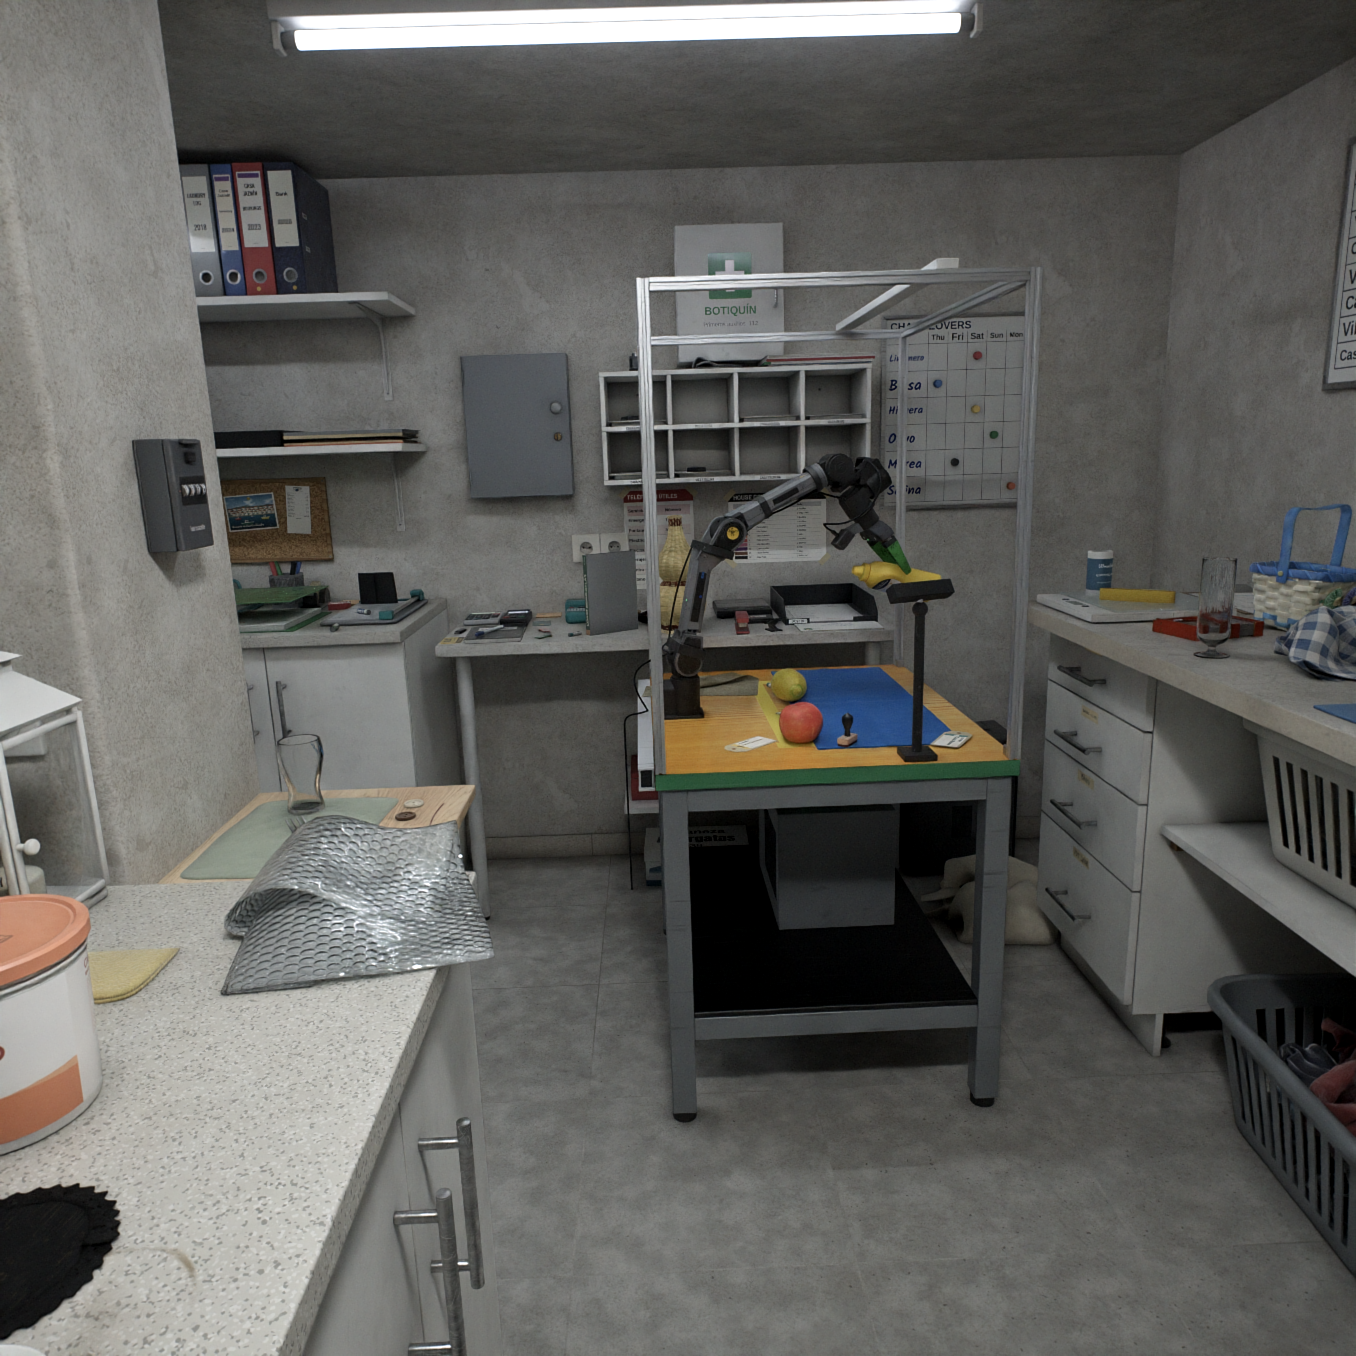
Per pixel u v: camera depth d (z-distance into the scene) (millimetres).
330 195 2846
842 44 2010
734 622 2849
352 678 2565
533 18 1759
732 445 2864
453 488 3034
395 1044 748
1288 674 1587
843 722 1917
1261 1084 1752
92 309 1094
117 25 1170
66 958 656
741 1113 1990
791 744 1954
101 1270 545
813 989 1986
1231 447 2681
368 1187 696
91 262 1096
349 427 2988
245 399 2963
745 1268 1612
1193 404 2859
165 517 1185
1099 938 2206
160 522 1186
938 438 3025
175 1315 515
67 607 1049
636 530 3074
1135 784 2012
